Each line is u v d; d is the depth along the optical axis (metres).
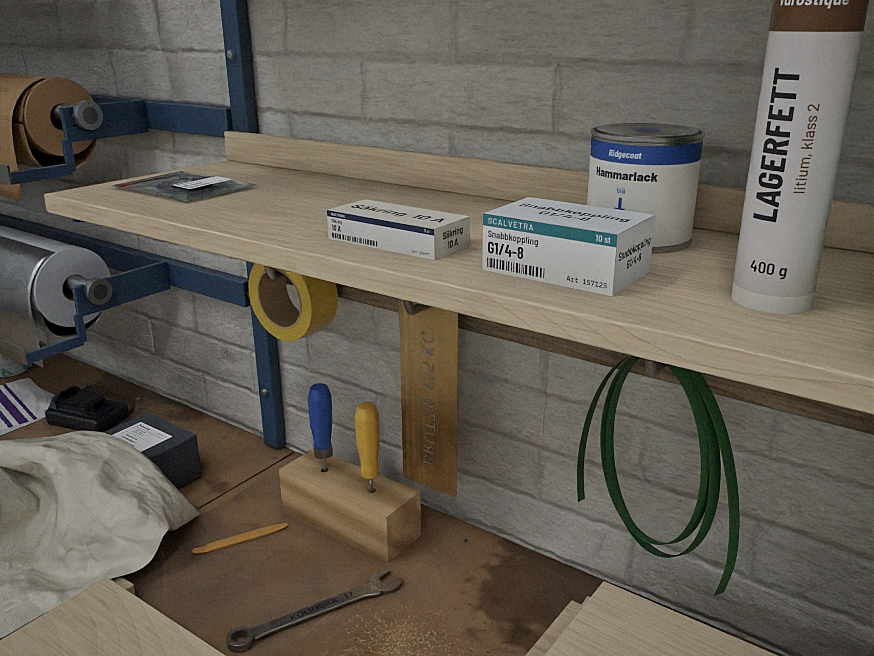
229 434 1.300
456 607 0.918
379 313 1.054
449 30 0.859
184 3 1.090
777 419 0.777
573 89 0.796
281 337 1.026
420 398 0.948
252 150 1.052
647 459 0.879
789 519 0.802
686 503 0.867
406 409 0.968
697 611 0.903
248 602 0.927
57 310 1.177
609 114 0.782
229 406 1.330
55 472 0.984
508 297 0.557
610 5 0.748
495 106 0.854
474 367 0.986
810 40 0.462
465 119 0.882
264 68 1.039
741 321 0.510
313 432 1.038
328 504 1.028
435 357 0.913
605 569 0.963
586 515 0.954
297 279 0.975
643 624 0.740
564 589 0.946
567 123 0.811
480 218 0.772
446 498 1.089
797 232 0.502
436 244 0.638
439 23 0.863
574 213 0.598
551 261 0.578
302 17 0.974
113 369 1.523
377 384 1.099
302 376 1.191
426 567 0.985
